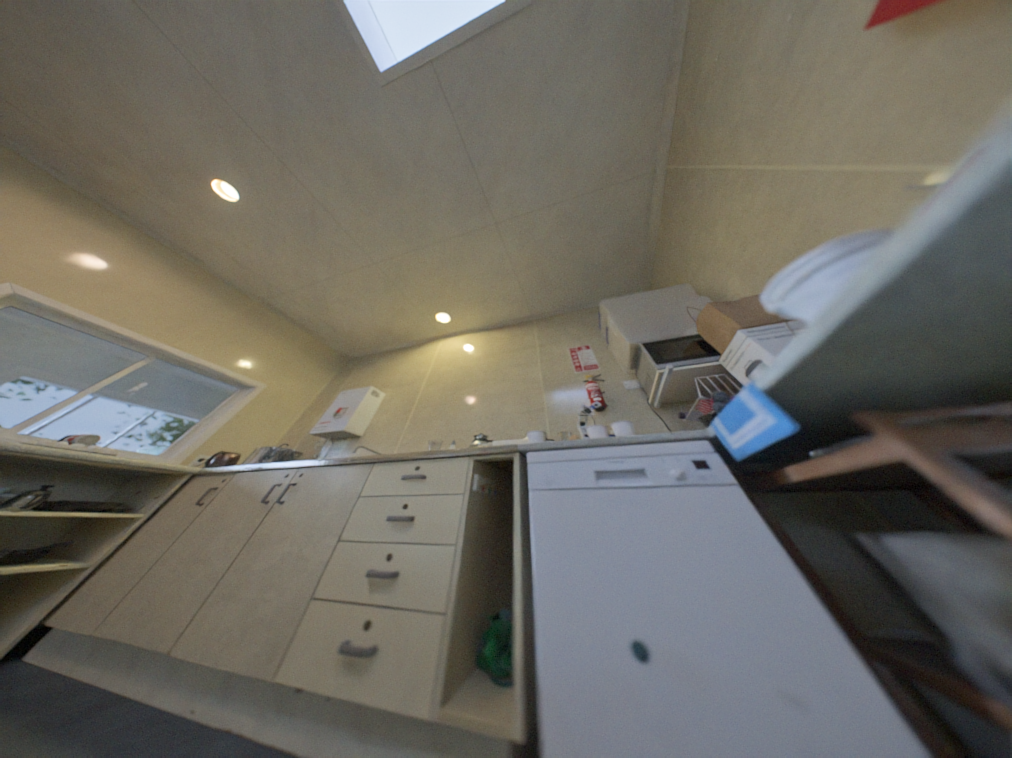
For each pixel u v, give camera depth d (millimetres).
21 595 1091
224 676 719
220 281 2293
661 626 508
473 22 1124
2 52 1213
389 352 3159
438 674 569
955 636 382
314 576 818
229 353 2215
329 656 651
